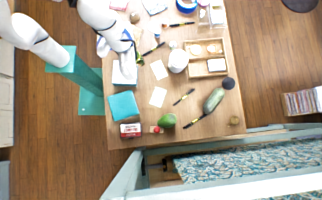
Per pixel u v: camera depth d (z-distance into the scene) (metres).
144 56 0.980
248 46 1.976
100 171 1.731
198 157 0.989
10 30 0.557
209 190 0.324
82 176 1.719
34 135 1.763
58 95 1.830
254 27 2.014
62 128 1.782
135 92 0.949
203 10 1.034
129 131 0.900
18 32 0.628
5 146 1.580
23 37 0.637
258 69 1.939
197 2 0.924
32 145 1.748
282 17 2.045
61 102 1.820
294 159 0.793
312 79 1.942
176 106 0.944
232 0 2.057
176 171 1.052
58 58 0.863
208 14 1.031
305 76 1.944
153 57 0.981
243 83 1.910
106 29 0.490
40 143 1.753
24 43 0.639
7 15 0.513
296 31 2.023
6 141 1.573
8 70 1.683
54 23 1.947
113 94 0.944
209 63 0.958
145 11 1.021
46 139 1.761
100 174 1.727
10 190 1.679
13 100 1.792
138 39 0.979
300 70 1.953
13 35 0.582
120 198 0.312
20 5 1.968
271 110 1.875
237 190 0.325
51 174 1.713
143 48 0.987
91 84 1.309
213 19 0.962
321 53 1.992
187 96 0.954
